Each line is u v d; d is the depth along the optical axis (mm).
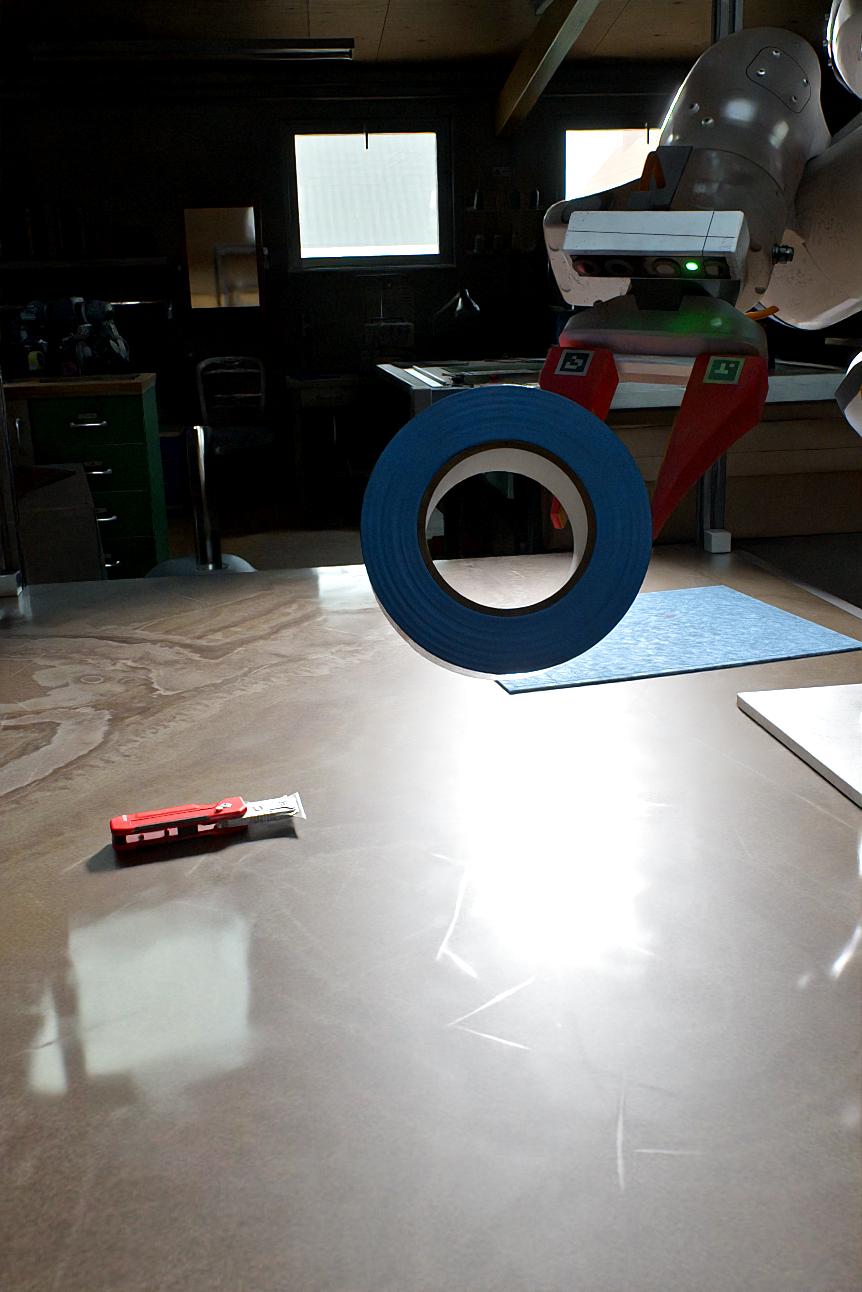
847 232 691
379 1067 737
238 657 1600
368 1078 727
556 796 1125
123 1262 593
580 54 6773
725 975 823
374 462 7424
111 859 1026
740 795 1114
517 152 7042
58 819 1110
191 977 842
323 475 7019
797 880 952
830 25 1004
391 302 7175
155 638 1705
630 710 1349
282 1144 672
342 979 834
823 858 987
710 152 663
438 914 917
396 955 862
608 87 7009
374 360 6864
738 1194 624
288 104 6820
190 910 936
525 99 6310
